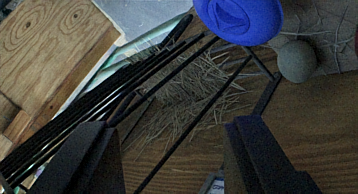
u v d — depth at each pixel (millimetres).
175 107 914
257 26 425
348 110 501
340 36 510
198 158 682
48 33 2288
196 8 455
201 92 834
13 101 2111
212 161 643
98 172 53
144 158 845
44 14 2273
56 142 544
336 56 546
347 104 511
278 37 576
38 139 695
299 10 509
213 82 780
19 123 2072
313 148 497
